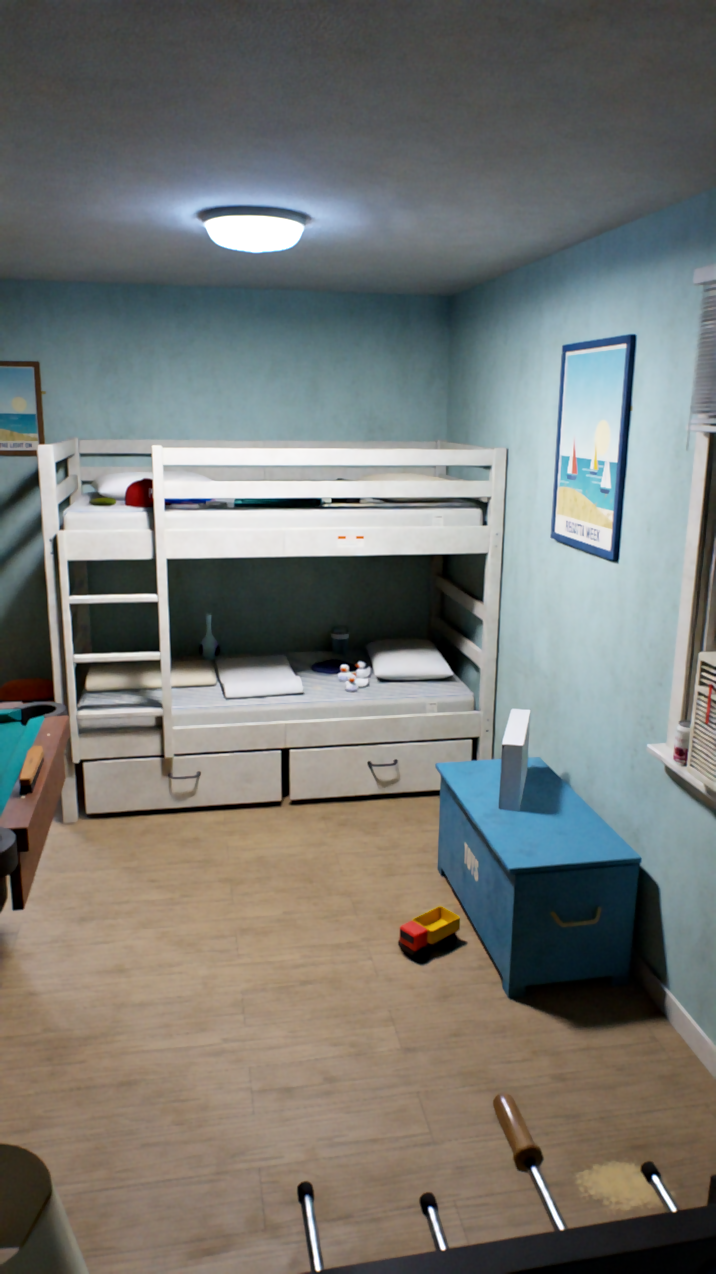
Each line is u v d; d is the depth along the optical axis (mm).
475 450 4080
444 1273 996
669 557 2763
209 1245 2053
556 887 2865
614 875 2896
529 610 3917
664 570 2794
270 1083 2549
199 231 3190
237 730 4174
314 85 1730
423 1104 2479
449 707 4390
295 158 2239
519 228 3060
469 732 4401
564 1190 2211
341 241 3344
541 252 3517
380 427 4995
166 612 3943
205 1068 2603
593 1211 2154
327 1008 2871
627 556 3027
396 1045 2708
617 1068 2626
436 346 4950
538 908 2871
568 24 1442
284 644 5180
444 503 4334
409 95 1778
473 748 4768
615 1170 2271
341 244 3405
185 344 4703
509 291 4030
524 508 3936
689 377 2621
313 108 1863
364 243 3378
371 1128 2394
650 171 2314
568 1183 2232
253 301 4717
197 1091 2515
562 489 3501
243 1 1376
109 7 1403
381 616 5251
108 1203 2158
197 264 3932
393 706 4333
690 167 2270
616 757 3153
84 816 4187
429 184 2479
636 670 2991
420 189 2537
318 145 2126
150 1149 2316
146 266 4008
